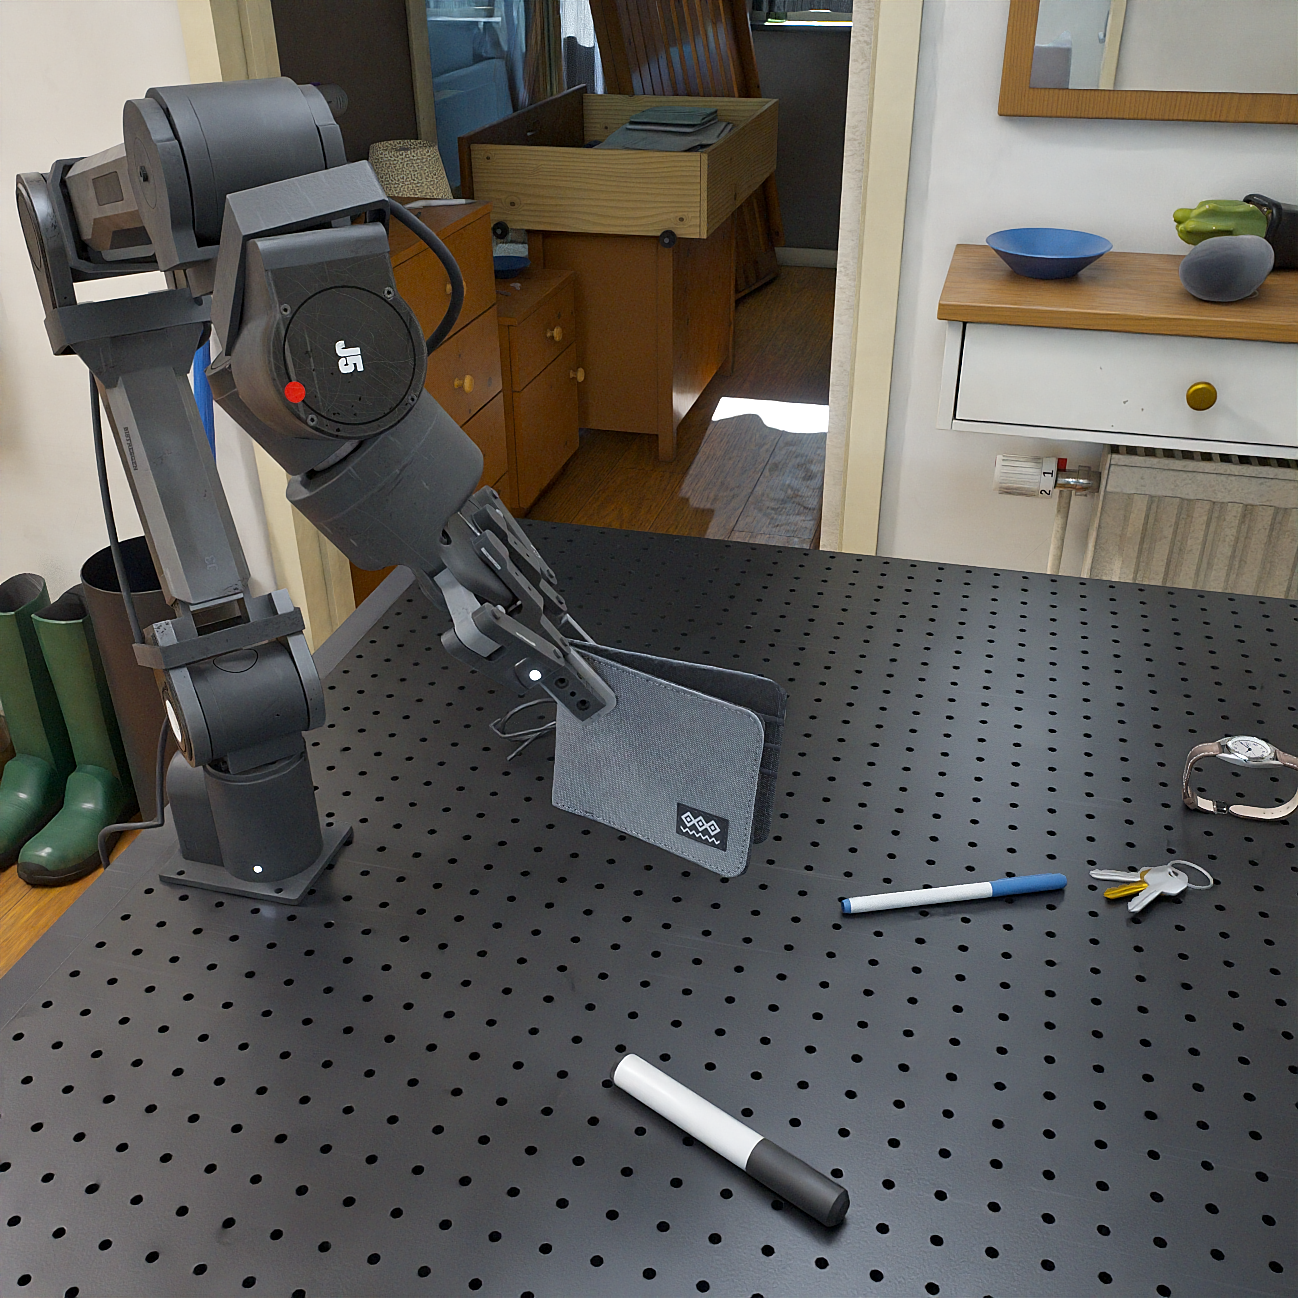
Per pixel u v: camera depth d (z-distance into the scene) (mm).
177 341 775
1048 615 1142
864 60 1564
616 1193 643
